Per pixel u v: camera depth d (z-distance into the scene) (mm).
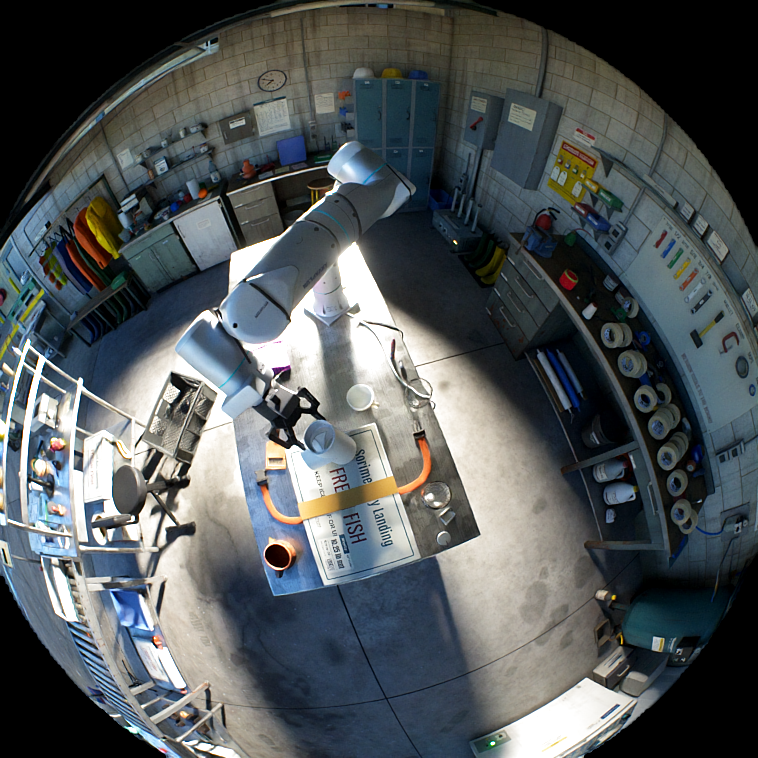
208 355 414
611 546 1169
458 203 2732
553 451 1759
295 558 737
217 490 1676
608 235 1162
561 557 1448
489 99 1154
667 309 922
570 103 656
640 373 936
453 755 698
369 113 1587
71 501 769
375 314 1124
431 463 888
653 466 829
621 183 810
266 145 1879
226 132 1492
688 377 875
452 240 2500
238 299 322
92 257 1644
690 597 461
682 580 742
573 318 1246
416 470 880
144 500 1147
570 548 1466
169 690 860
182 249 2140
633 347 1092
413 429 924
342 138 2076
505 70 813
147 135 1028
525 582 1405
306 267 375
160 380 2025
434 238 2670
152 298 2483
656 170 475
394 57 1113
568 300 1196
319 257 382
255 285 328
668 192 499
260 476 858
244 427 939
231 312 323
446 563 1501
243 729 805
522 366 2033
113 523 832
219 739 560
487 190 2144
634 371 933
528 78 730
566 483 1660
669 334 963
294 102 1486
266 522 812
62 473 812
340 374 1016
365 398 968
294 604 1391
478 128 1528
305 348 1063
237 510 1628
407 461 892
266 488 850
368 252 2555
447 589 1430
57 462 817
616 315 1167
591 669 941
